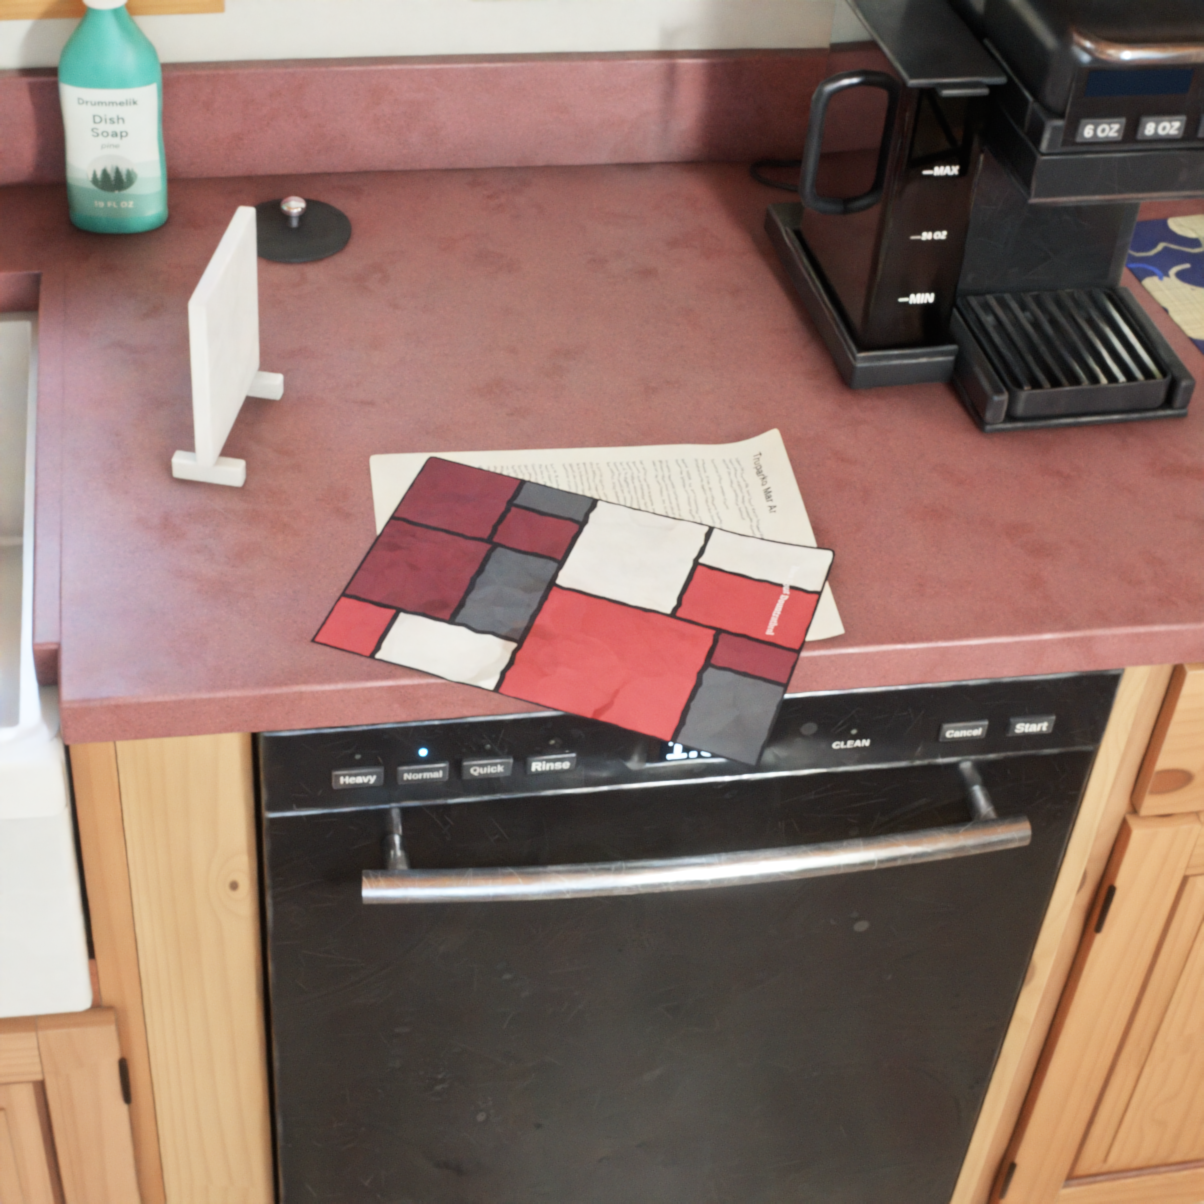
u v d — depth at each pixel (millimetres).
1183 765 1599
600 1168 1805
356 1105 1689
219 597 1423
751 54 1836
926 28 1539
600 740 1460
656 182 1858
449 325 1675
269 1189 1786
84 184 1709
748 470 1559
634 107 1843
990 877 1638
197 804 1474
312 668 1379
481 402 1603
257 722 1378
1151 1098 1897
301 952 1557
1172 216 1882
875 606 1462
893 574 1488
